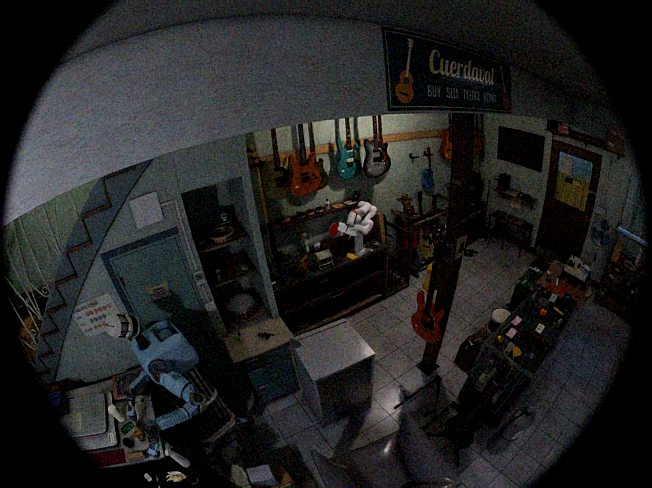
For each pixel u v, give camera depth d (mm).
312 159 2711
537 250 4122
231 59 763
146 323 1841
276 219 3117
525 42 828
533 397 2009
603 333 2318
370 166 3088
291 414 2353
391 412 2282
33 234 1675
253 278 2647
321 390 1879
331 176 3262
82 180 651
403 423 1582
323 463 1340
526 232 4254
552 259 3863
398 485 1290
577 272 2057
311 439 2102
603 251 2879
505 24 666
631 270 2176
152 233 1666
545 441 1519
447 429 1830
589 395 1701
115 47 538
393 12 773
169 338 1466
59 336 1404
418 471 1269
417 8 698
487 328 2741
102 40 464
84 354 1589
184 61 688
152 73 651
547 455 1376
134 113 675
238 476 1732
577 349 2301
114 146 679
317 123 2915
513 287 3564
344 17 857
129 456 1013
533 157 3670
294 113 954
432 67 1170
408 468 1362
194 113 782
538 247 4089
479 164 4743
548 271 2350
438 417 2139
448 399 2292
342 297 3613
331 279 3268
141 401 1335
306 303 3086
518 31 701
